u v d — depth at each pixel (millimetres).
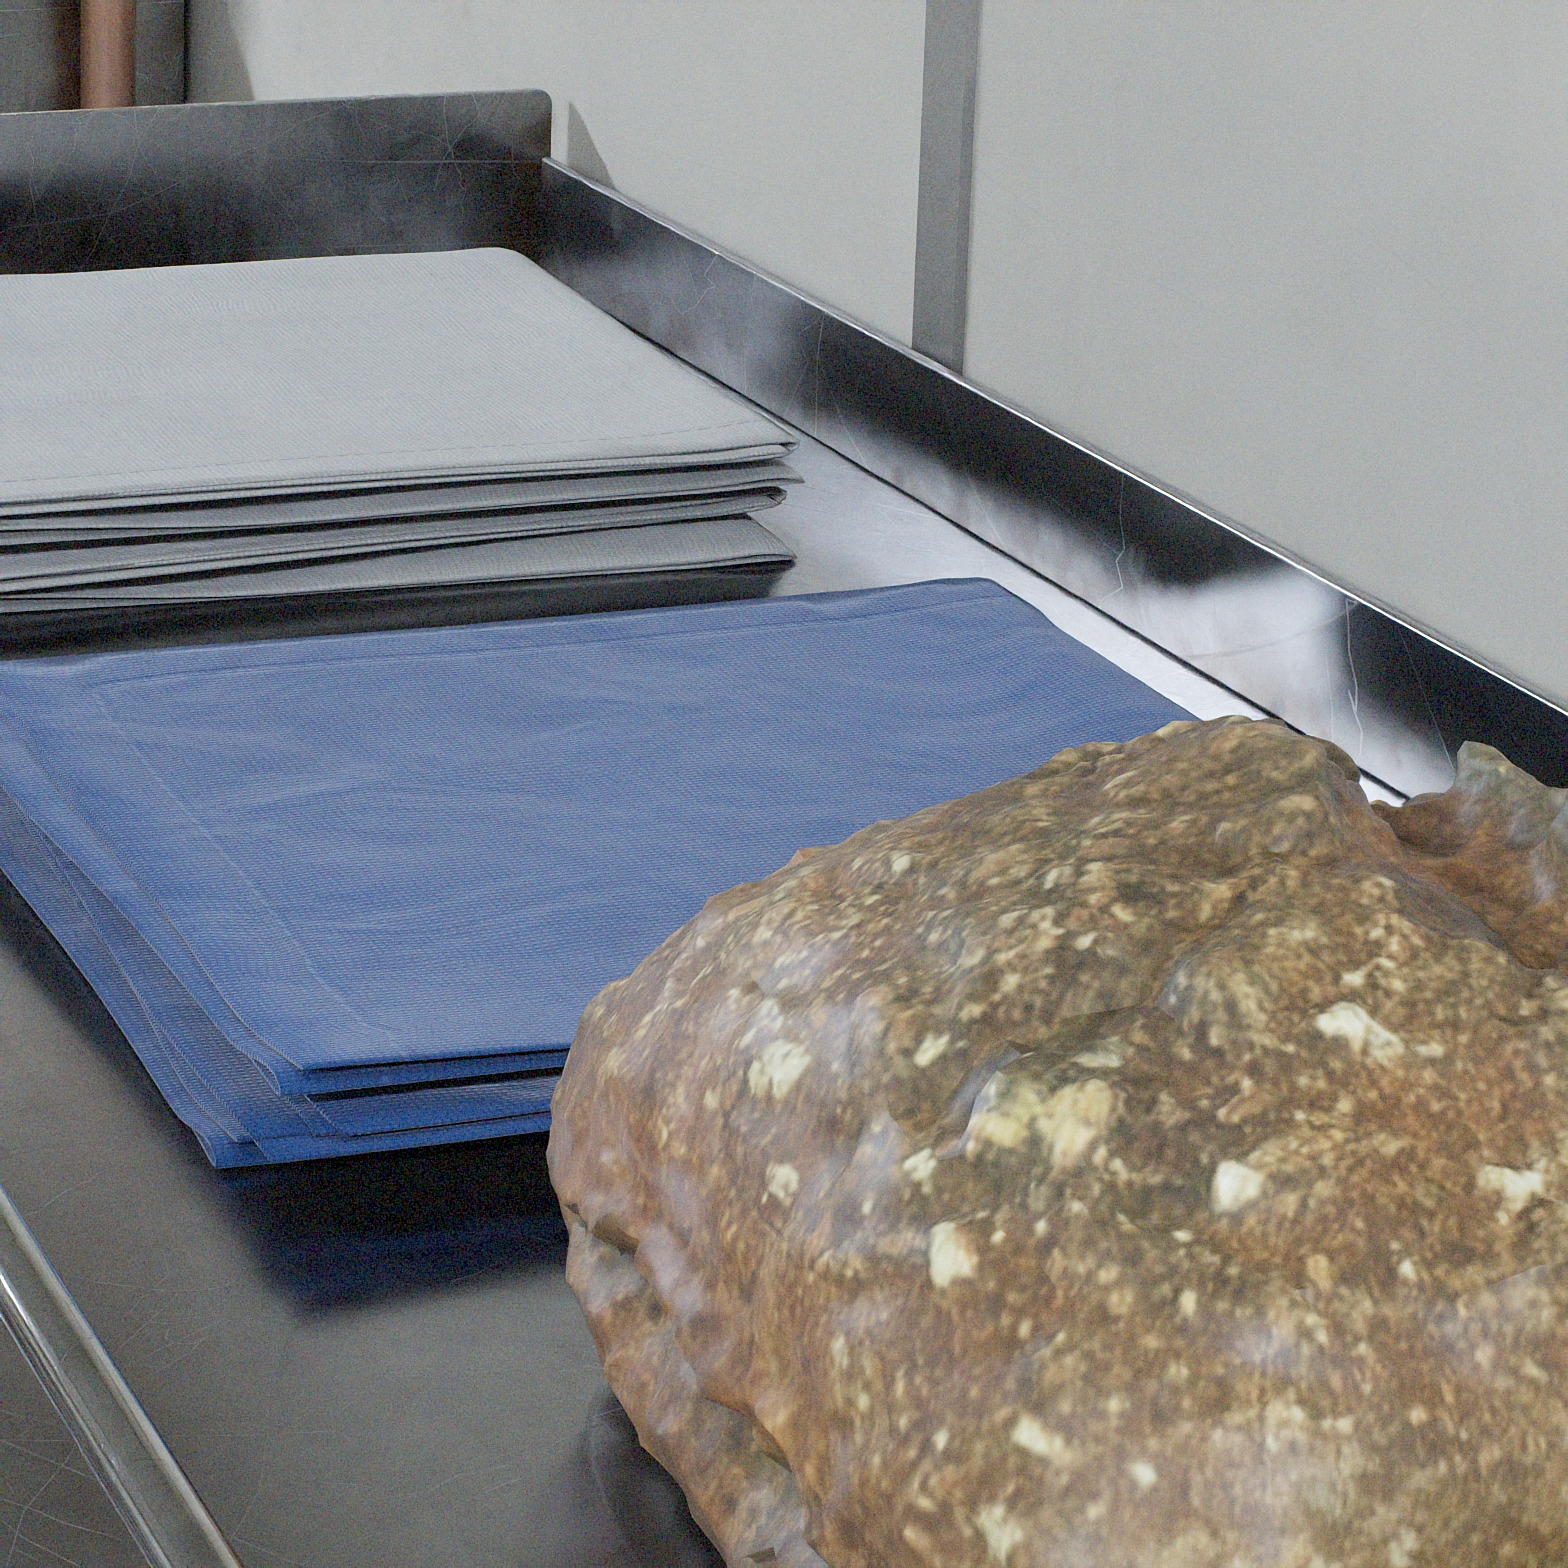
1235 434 836
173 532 859
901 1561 444
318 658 780
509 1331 566
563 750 739
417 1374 553
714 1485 498
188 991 634
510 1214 600
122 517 860
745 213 1039
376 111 1119
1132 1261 442
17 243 1092
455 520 891
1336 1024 457
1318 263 801
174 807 705
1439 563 773
